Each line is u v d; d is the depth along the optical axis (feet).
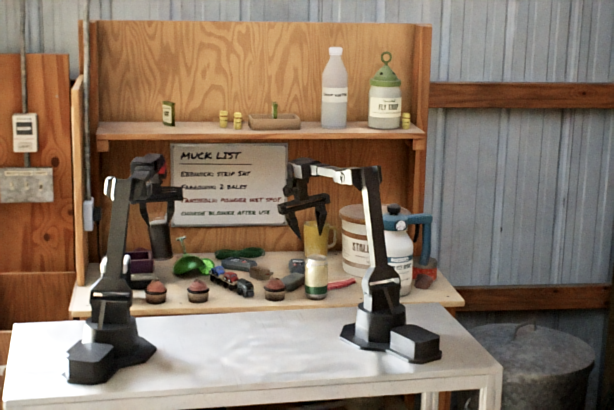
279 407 11.869
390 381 8.382
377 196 9.022
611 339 12.995
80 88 10.275
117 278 8.572
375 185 9.015
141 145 11.297
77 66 11.633
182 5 11.644
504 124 12.534
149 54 11.090
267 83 11.331
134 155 11.311
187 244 11.617
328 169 9.442
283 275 10.944
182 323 9.350
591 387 13.431
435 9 12.038
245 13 11.820
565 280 13.038
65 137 11.539
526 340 11.406
